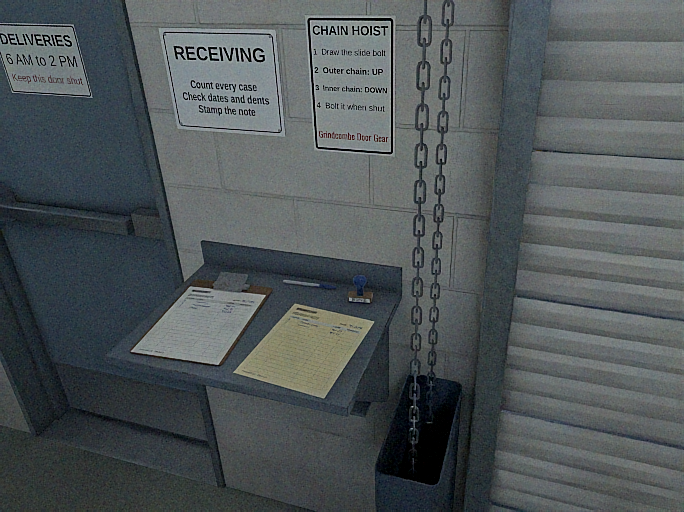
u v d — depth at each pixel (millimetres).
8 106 1833
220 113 1414
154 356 1297
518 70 1062
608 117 1106
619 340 1304
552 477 1544
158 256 1936
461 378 1570
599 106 1098
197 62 1369
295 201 1471
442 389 1579
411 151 1305
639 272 1217
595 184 1163
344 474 1926
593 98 1094
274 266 1580
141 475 2245
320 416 1828
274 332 1359
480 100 1202
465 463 1718
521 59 1051
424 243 1407
